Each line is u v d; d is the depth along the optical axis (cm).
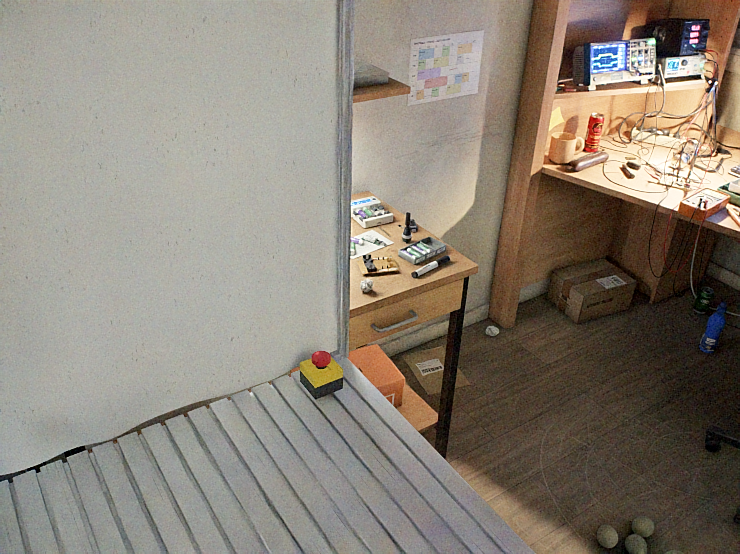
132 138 105.4
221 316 130.2
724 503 210.3
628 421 240.8
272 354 141.4
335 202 132.9
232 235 122.9
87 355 117.5
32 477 120.0
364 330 169.6
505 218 266.2
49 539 109.3
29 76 92.2
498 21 220.3
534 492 212.5
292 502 117.4
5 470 119.9
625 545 193.2
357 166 216.1
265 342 138.8
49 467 122.1
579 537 198.5
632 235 308.8
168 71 103.5
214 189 116.7
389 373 216.8
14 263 103.9
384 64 203.6
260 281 130.8
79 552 107.5
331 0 112.6
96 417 124.7
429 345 275.2
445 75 218.4
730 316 299.2
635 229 306.5
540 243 287.5
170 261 119.6
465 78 223.7
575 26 238.3
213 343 132.5
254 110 113.4
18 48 89.9
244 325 134.0
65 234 105.4
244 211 121.7
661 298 307.3
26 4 87.9
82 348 116.4
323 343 150.0
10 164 96.8
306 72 116.3
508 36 225.7
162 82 103.9
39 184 99.8
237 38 106.2
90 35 94.6
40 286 107.9
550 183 272.1
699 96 262.8
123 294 116.9
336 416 135.8
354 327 167.0
